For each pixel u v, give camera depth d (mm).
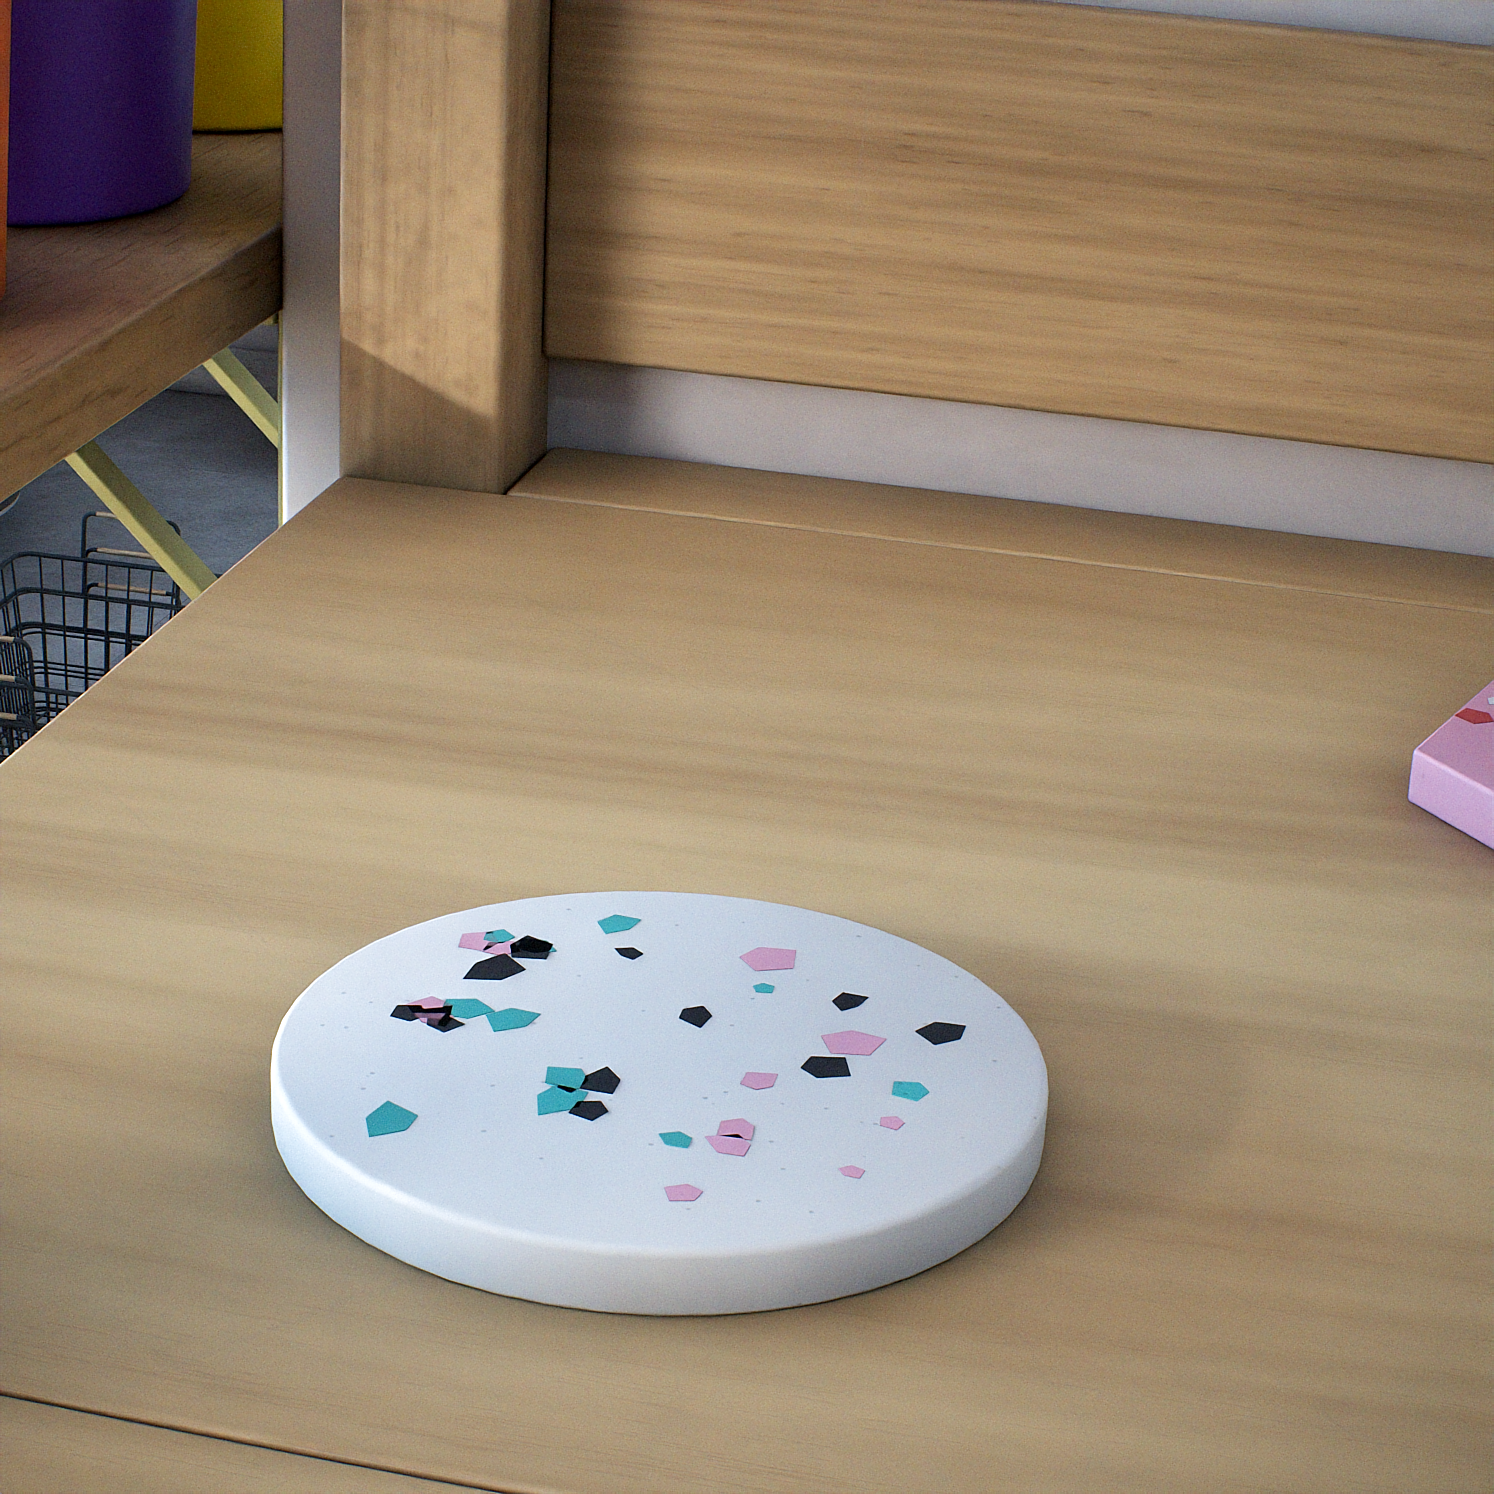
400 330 662
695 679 579
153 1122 429
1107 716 571
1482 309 634
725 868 508
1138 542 655
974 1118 420
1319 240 637
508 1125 413
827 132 653
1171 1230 414
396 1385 376
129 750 540
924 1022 443
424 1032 435
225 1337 383
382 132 648
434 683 572
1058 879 509
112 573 4958
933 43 641
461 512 656
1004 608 618
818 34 646
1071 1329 392
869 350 667
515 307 663
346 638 590
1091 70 636
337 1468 360
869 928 469
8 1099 432
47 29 672
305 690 567
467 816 522
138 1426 366
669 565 632
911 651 595
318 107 685
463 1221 393
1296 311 643
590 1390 377
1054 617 614
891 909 497
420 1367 379
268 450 5529
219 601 605
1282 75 627
